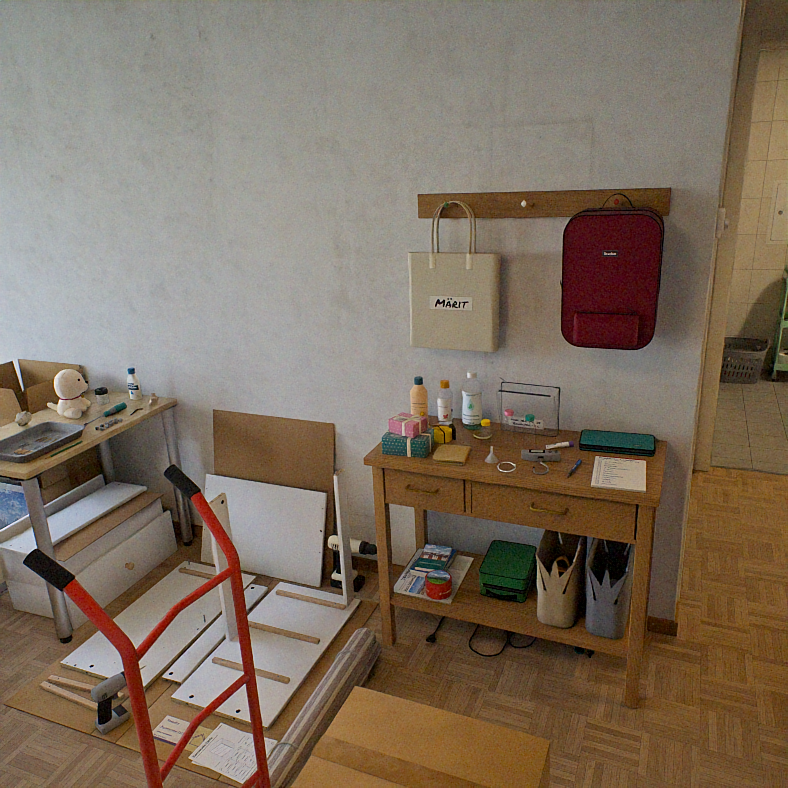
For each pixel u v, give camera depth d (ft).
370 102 7.700
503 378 8.133
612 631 7.272
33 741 7.273
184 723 7.358
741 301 17.103
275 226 8.669
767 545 10.037
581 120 6.932
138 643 8.522
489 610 7.863
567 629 7.504
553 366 7.851
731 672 7.726
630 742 6.895
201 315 9.571
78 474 10.854
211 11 8.088
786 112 15.555
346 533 8.752
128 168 9.254
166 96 8.679
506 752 4.158
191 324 9.690
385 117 7.688
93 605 3.833
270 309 9.096
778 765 6.596
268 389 9.532
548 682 7.688
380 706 4.540
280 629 8.560
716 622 8.514
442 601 8.022
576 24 6.686
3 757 7.103
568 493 6.687
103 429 8.973
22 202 10.175
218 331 9.546
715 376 11.739
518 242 7.557
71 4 8.786
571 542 8.198
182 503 10.457
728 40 6.268
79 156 9.504
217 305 9.410
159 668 8.088
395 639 8.408
